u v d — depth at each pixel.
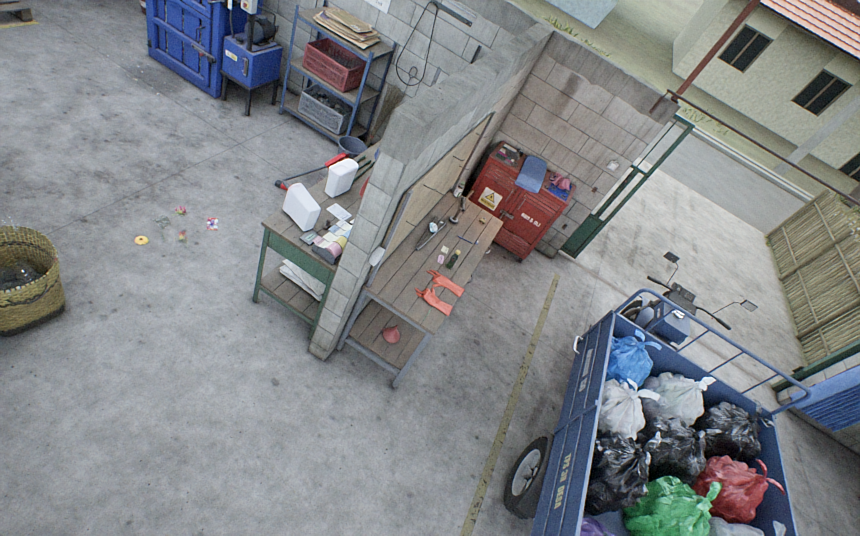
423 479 3.004
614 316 3.155
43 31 4.541
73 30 4.730
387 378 3.404
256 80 4.668
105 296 3.014
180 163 4.057
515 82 3.724
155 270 3.275
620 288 5.385
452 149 2.823
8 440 2.334
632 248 6.137
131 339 2.894
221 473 2.592
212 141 4.406
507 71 3.017
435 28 4.375
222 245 3.640
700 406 2.958
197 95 4.790
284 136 4.886
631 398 2.690
